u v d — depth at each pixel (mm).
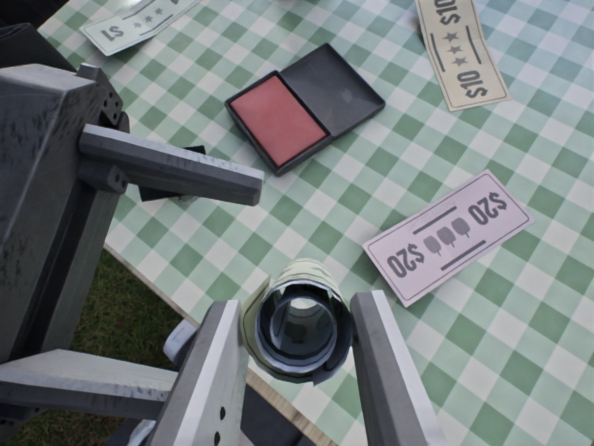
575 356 279
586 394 270
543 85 357
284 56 402
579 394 270
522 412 270
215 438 64
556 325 287
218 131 378
